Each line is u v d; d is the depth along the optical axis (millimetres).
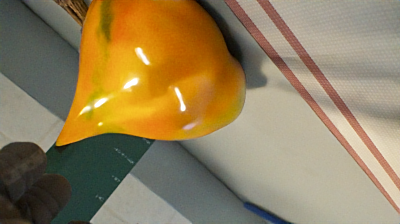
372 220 220
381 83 100
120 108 141
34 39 385
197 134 151
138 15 125
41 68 391
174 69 126
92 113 144
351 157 167
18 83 382
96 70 137
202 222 502
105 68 134
